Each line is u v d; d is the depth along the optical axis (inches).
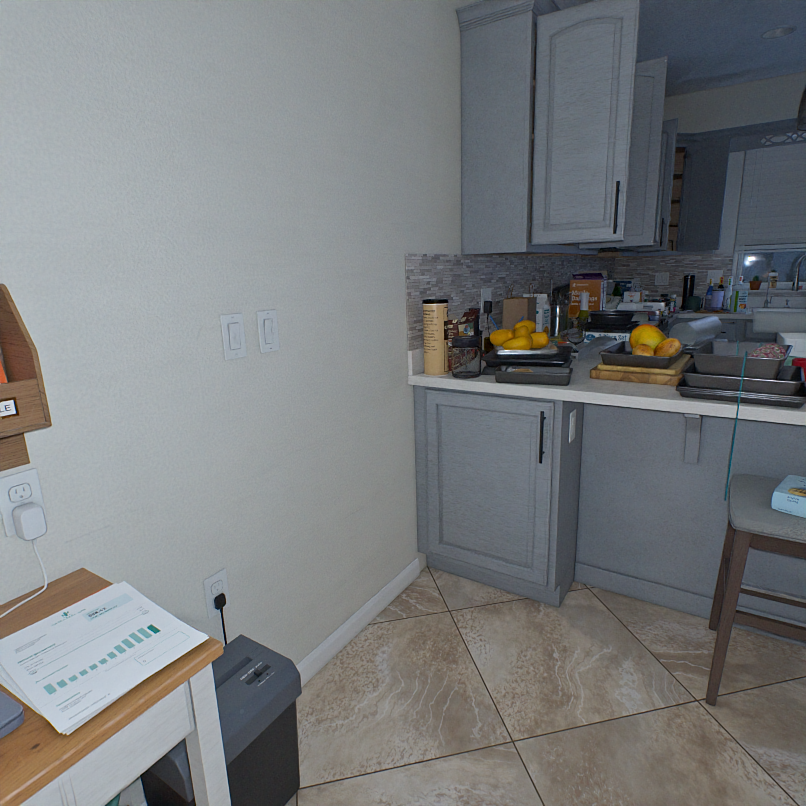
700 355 60.28
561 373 70.96
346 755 57.70
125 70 41.62
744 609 74.68
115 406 43.73
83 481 42.17
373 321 73.15
